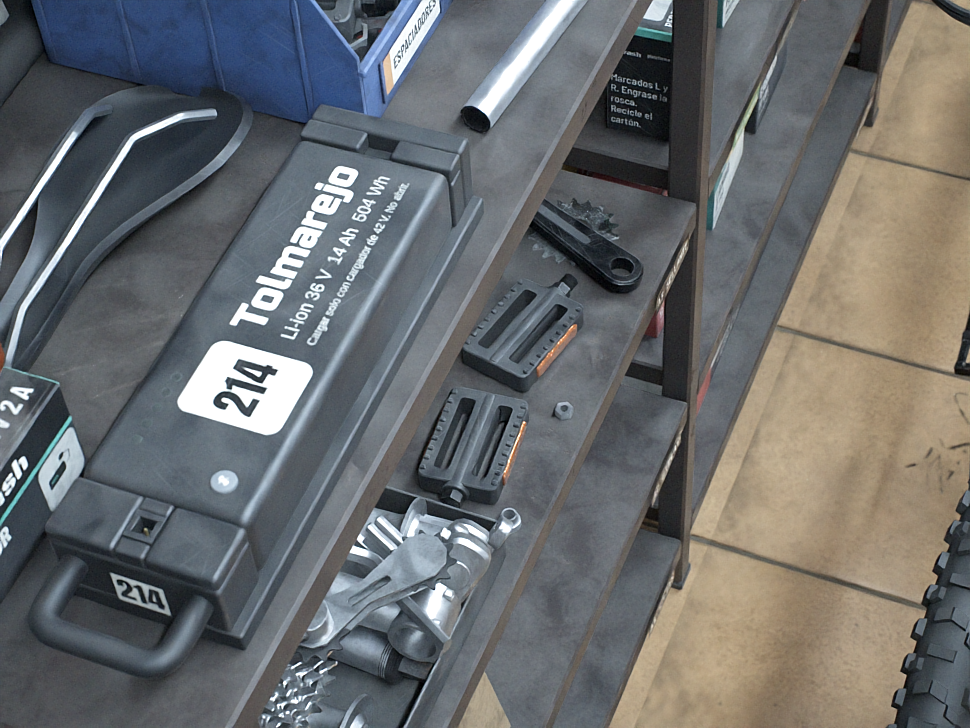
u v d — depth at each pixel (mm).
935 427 2247
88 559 943
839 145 2422
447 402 1487
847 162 2544
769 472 2218
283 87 1186
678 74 1544
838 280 2407
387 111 1210
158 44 1201
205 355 1002
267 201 1075
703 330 1918
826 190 2372
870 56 2494
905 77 2646
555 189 1665
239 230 1148
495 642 1393
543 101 1208
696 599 2110
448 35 1255
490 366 1516
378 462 1030
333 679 1268
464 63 1236
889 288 2393
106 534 930
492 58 1238
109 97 1219
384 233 1054
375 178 1082
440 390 1524
